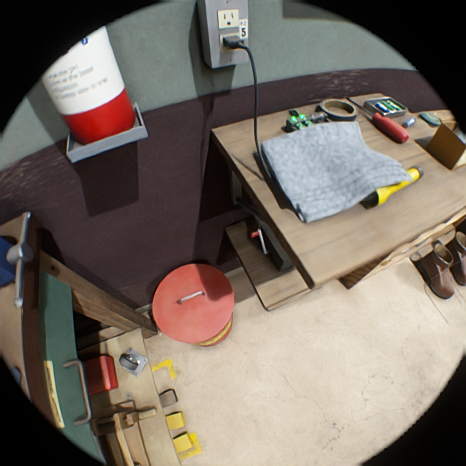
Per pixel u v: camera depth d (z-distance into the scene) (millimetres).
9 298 327
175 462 677
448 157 403
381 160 335
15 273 316
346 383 965
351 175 339
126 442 664
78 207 519
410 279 1206
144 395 800
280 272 739
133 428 723
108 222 598
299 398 948
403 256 1178
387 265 1157
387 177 327
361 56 473
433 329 1050
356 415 889
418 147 448
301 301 1182
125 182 522
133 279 884
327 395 946
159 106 418
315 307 1162
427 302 1128
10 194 410
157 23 299
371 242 329
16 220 419
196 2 289
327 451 822
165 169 540
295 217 359
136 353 880
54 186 449
